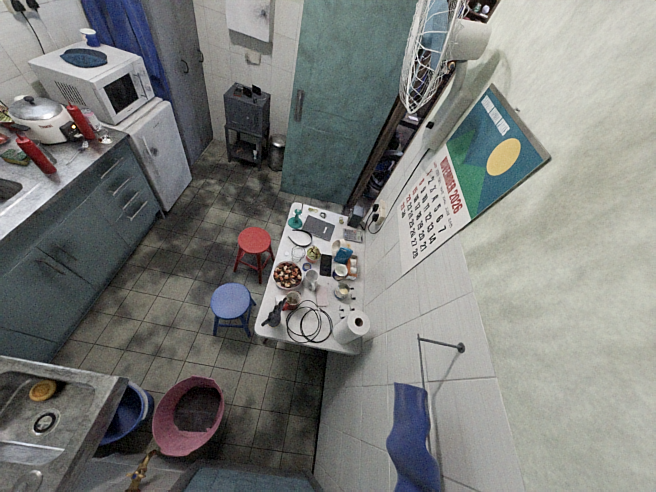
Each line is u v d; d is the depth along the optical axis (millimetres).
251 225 2327
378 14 1402
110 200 1464
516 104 614
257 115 2261
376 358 1017
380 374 947
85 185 1271
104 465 1031
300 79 1714
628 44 398
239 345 1713
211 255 2044
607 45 431
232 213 2349
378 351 1015
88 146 1289
